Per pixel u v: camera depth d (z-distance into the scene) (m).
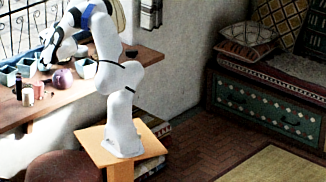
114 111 3.524
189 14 5.019
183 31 5.030
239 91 5.118
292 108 4.862
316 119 4.761
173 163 4.764
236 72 5.093
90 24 3.457
